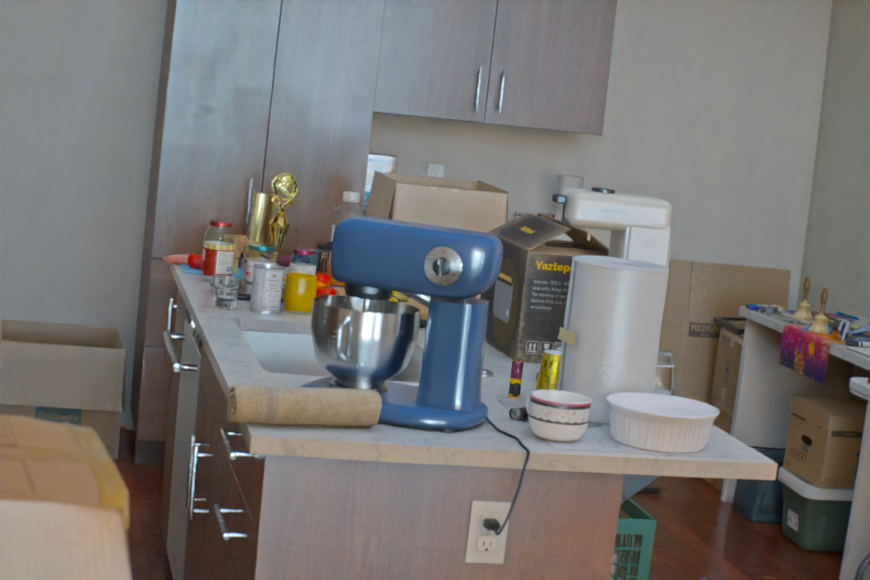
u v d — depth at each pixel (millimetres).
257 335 4037
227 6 5943
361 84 6088
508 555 2940
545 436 2982
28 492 1369
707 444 3102
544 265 3800
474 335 3007
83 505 1368
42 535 1351
